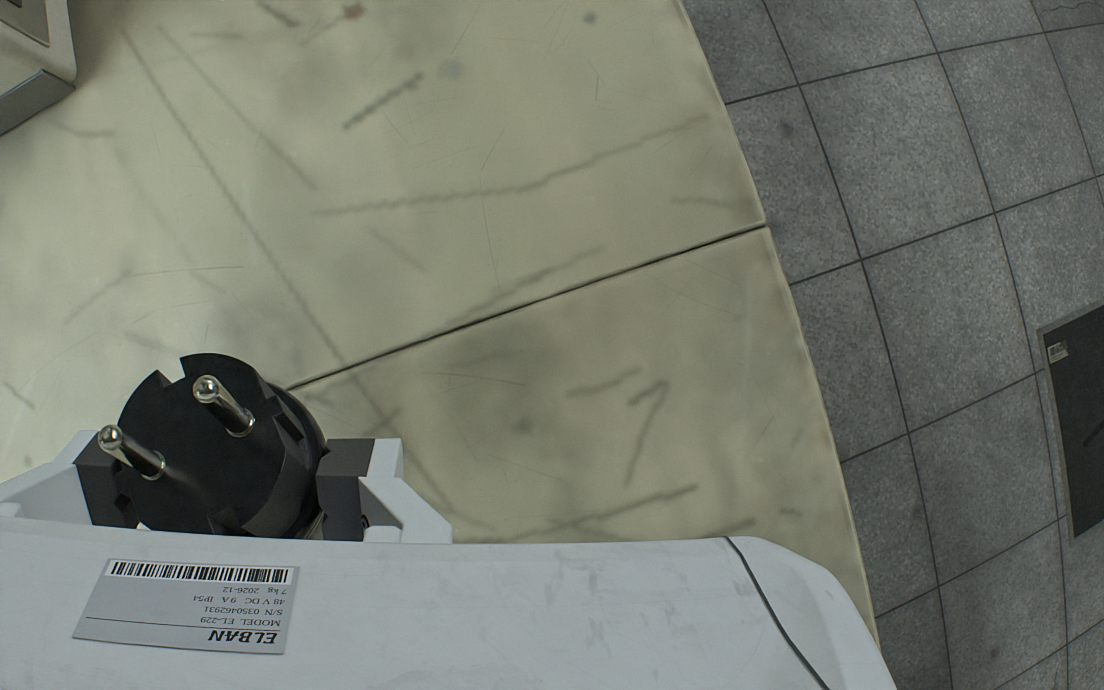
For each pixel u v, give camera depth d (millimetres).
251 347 250
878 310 1191
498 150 249
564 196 251
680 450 258
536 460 256
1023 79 1174
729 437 258
